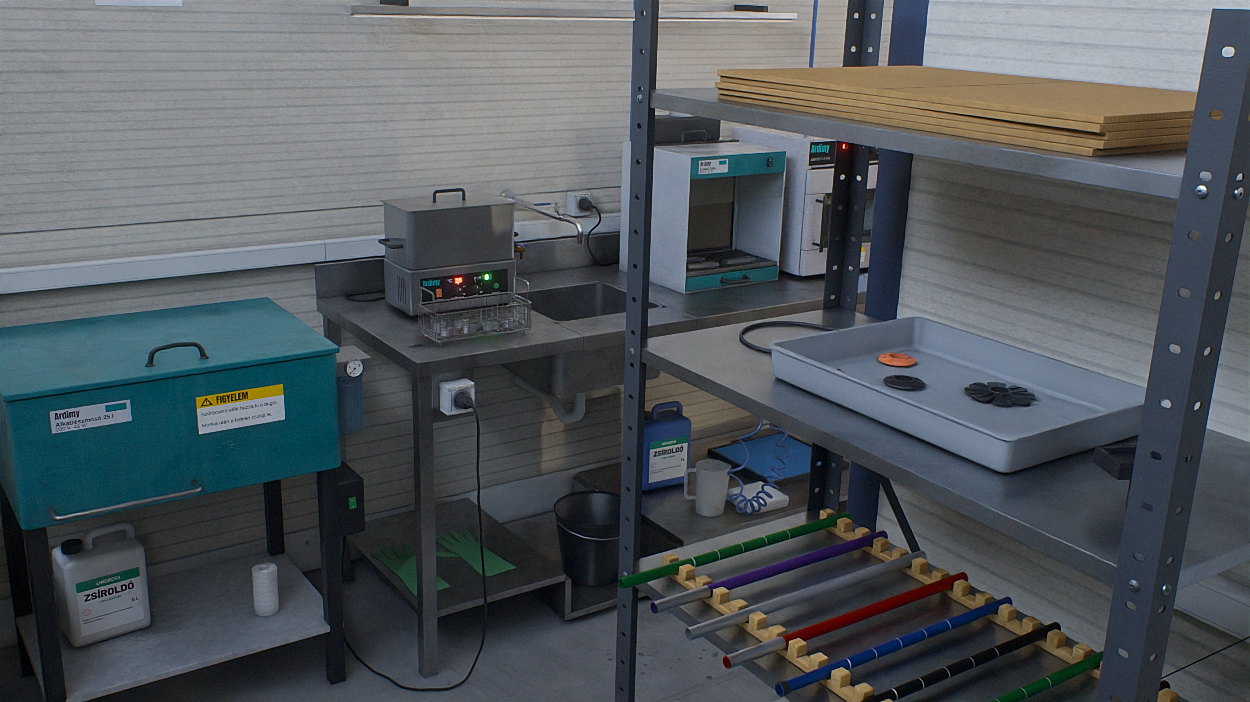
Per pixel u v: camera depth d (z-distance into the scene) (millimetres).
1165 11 1609
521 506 4186
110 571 2990
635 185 1760
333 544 3076
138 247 3251
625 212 3866
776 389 1647
